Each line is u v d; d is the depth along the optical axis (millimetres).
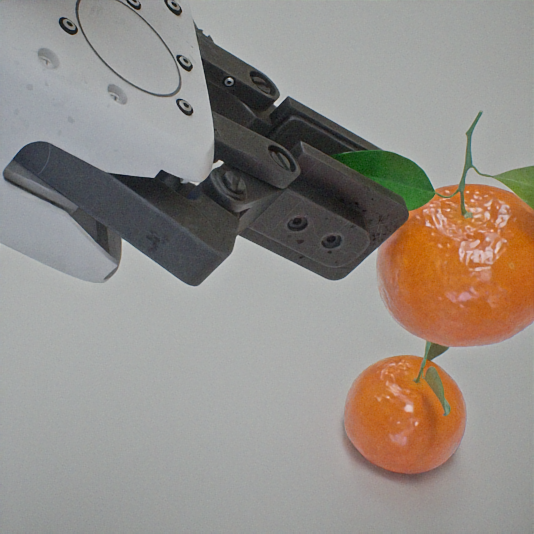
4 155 311
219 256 329
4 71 300
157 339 654
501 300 402
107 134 312
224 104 390
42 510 564
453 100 862
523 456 630
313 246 384
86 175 322
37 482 575
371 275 716
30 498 568
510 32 944
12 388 615
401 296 412
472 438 634
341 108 835
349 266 401
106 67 318
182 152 321
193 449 603
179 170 321
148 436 605
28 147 320
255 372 647
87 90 309
